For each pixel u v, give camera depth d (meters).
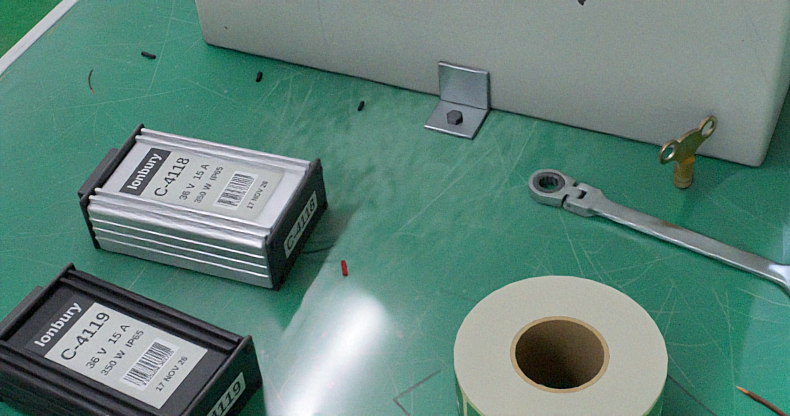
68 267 0.587
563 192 0.640
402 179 0.667
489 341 0.523
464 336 0.526
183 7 0.805
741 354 0.564
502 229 0.634
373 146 0.689
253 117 0.716
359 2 0.690
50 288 0.579
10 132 0.722
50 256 0.643
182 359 0.543
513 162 0.671
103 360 0.546
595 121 0.676
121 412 0.521
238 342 0.546
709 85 0.627
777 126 0.677
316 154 0.688
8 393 0.560
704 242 0.610
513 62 0.672
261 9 0.727
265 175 0.628
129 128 0.716
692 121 0.647
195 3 0.807
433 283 0.610
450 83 0.698
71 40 0.786
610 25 0.628
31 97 0.745
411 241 0.632
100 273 0.631
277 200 0.614
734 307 0.585
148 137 0.653
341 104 0.719
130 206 0.615
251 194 0.618
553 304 0.536
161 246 0.620
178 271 0.629
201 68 0.754
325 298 0.608
